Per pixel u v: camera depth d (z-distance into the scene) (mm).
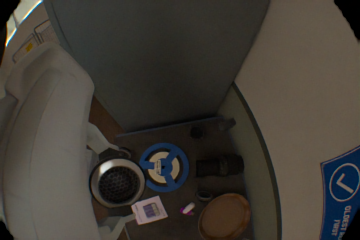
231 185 358
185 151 413
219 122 468
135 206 314
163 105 415
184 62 262
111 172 85
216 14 150
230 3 122
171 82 319
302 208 106
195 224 295
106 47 170
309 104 119
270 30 148
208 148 420
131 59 219
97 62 192
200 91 385
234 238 236
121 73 245
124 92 306
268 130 259
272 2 88
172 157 390
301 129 148
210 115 580
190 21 164
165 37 191
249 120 339
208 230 278
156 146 405
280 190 201
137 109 398
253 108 309
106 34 145
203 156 406
